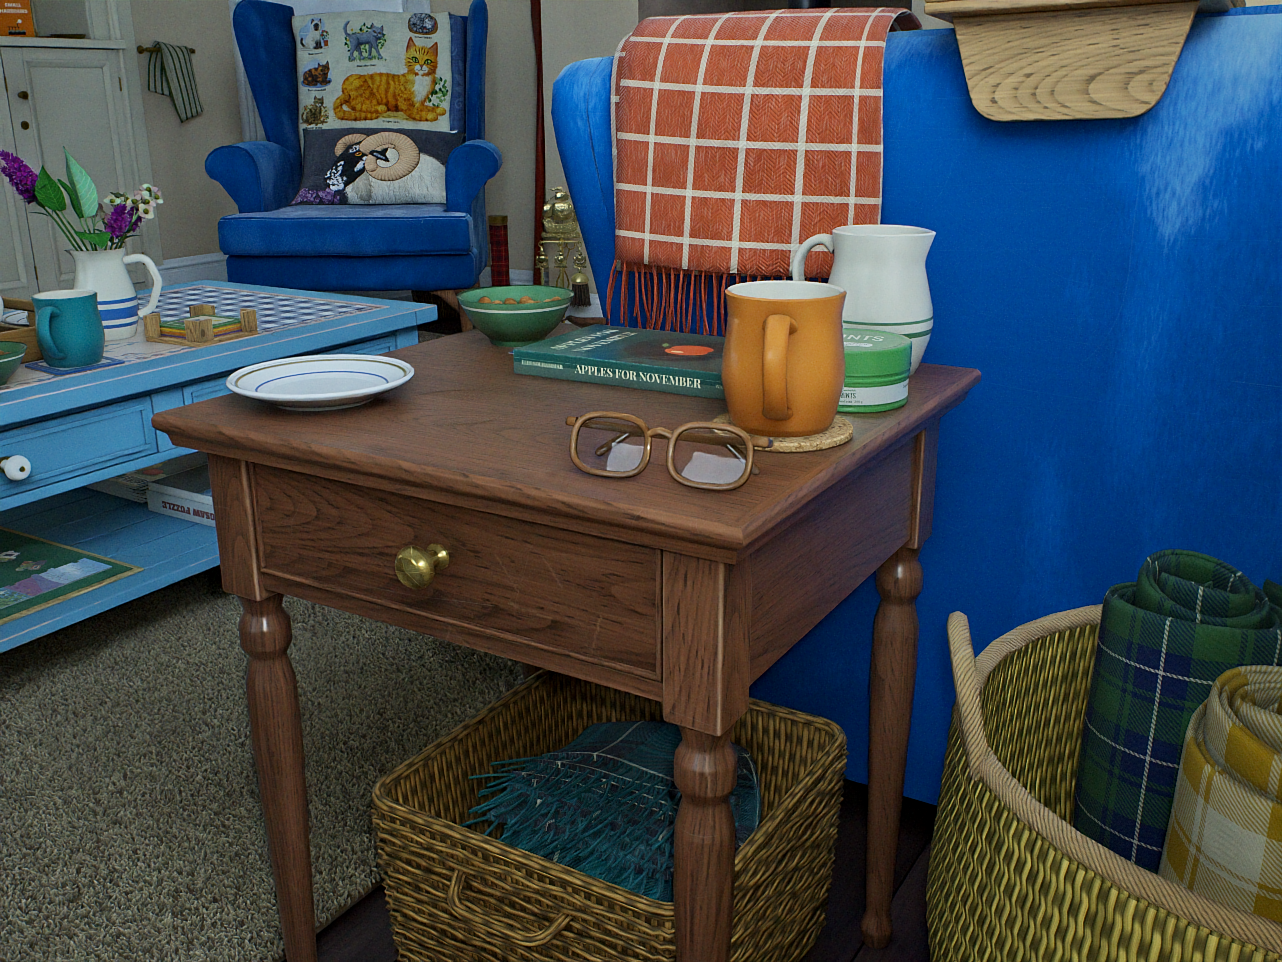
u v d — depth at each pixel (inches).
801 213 43.64
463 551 32.31
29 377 62.81
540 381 39.39
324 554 35.26
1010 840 28.53
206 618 75.56
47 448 60.48
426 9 171.60
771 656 31.86
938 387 38.34
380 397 37.45
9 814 55.04
